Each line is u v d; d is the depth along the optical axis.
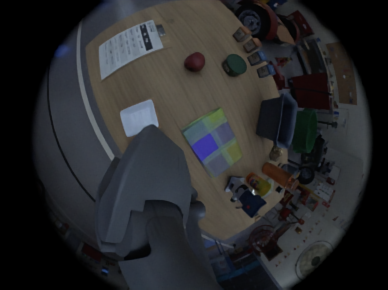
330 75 0.776
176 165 0.099
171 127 0.328
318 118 2.011
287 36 0.633
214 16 0.229
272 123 0.320
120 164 0.058
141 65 0.245
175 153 0.109
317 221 1.966
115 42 0.169
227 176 0.437
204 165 0.374
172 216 0.072
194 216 0.275
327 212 1.579
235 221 0.588
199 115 0.342
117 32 0.151
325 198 0.963
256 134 0.423
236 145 0.388
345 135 0.938
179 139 0.344
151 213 0.056
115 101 0.252
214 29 0.257
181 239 0.053
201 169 0.394
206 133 0.351
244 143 0.416
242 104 0.371
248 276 1.629
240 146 0.414
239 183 0.406
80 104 0.678
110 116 0.258
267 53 1.181
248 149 0.430
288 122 0.323
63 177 0.662
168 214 0.070
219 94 0.340
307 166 1.995
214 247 1.995
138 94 0.272
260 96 0.384
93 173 0.952
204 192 0.428
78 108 0.676
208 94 0.331
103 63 0.185
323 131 1.943
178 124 0.332
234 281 1.598
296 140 0.958
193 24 0.232
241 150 0.421
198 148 0.353
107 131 0.930
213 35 0.267
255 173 0.486
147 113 0.275
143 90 0.273
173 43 0.248
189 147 0.360
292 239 2.352
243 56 0.319
